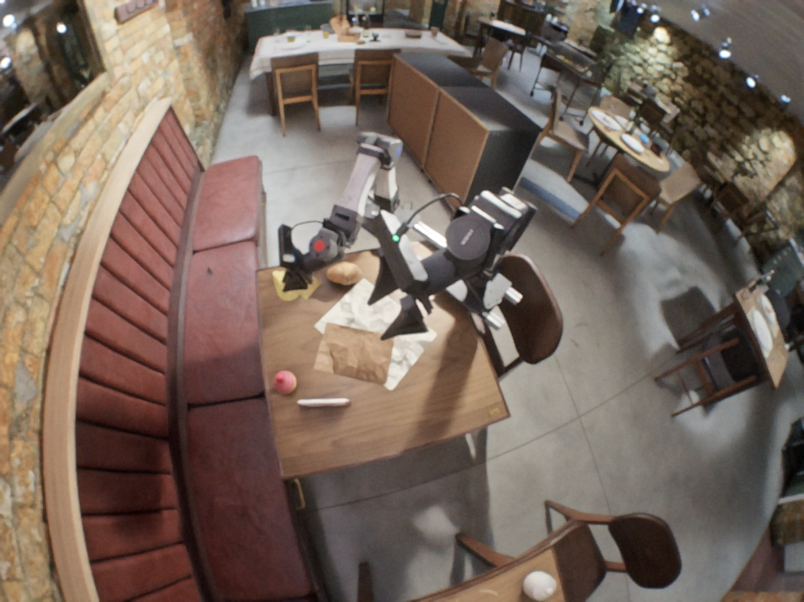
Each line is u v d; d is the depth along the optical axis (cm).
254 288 132.4
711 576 86.4
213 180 166.5
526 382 169.1
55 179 59.7
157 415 87.9
